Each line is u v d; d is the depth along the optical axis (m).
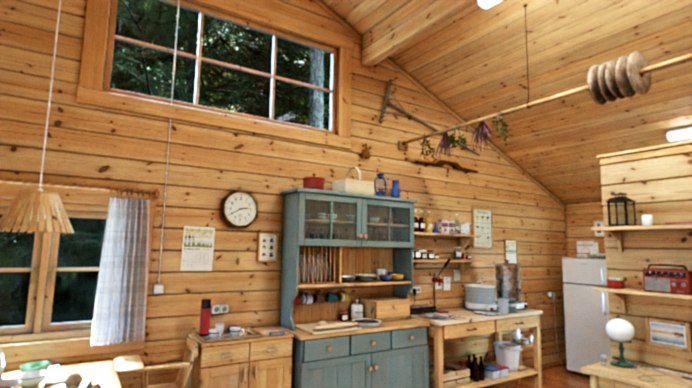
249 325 3.426
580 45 3.521
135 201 2.938
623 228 2.972
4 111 2.693
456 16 3.695
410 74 4.639
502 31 3.670
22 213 2.043
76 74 2.929
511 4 3.394
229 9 3.566
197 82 3.422
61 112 2.860
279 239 3.639
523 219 5.548
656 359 2.934
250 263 3.479
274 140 3.702
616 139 4.435
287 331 3.320
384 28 4.014
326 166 3.968
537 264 5.622
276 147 3.706
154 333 3.042
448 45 4.044
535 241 5.646
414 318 4.017
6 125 2.692
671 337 2.865
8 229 1.995
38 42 2.826
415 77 4.656
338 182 3.803
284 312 3.483
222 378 2.888
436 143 4.797
